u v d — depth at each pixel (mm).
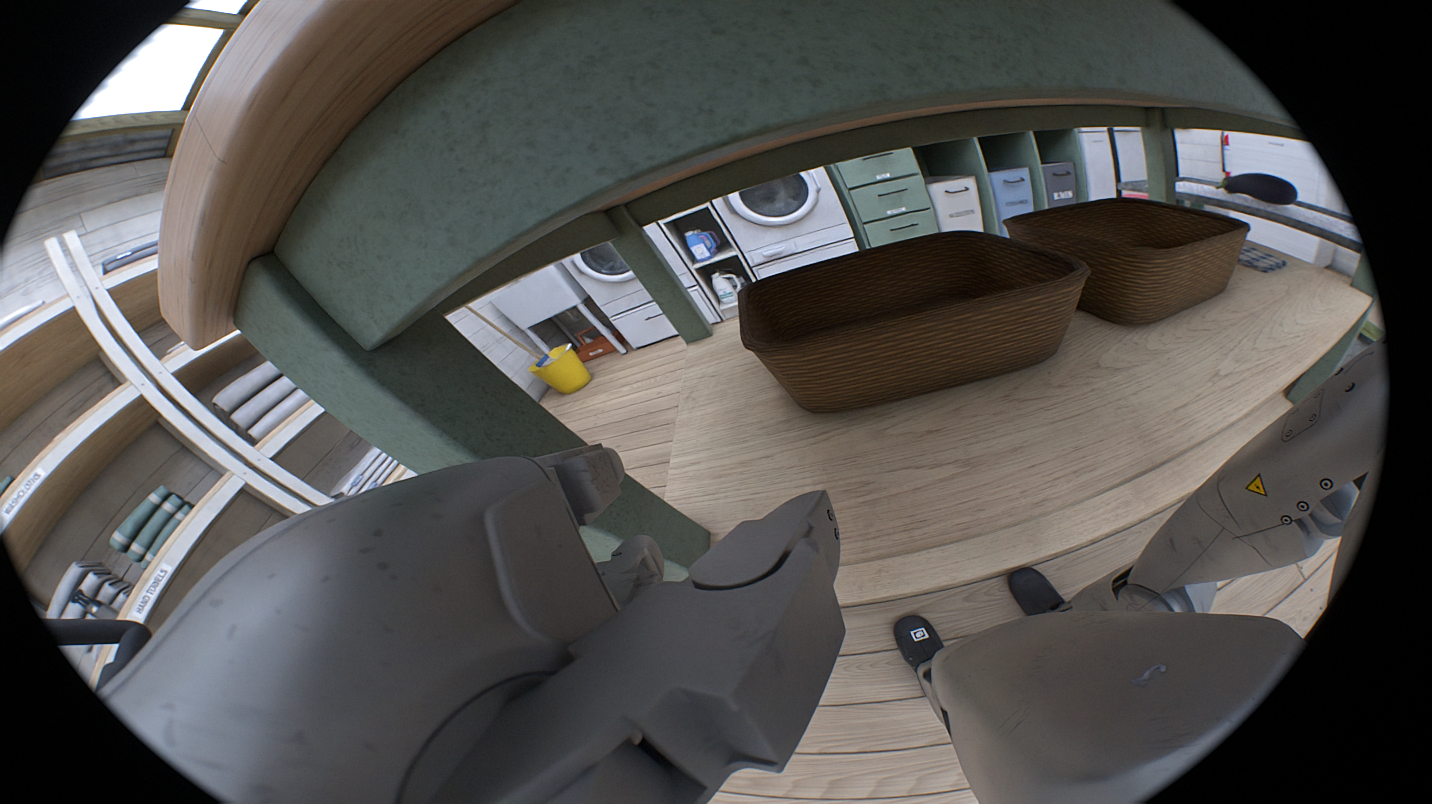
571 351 1960
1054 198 1062
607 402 1708
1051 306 200
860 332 252
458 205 59
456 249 68
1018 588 344
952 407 283
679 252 1699
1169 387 142
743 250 1638
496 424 142
